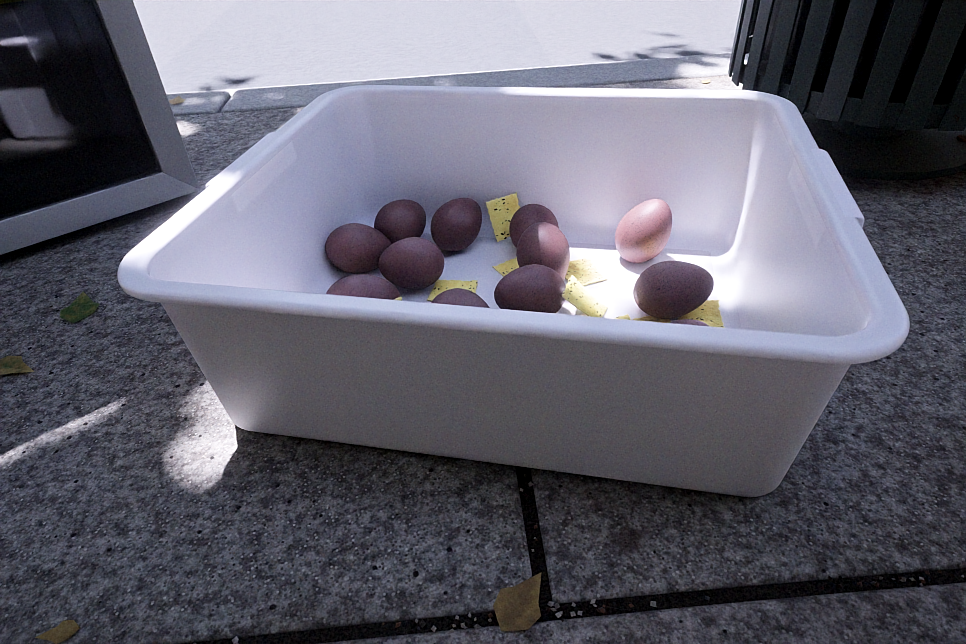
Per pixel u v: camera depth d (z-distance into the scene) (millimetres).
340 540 468
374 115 771
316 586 440
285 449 542
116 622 428
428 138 772
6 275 795
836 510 468
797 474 496
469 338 415
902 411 542
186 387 611
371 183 818
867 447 513
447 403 467
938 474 490
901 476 490
